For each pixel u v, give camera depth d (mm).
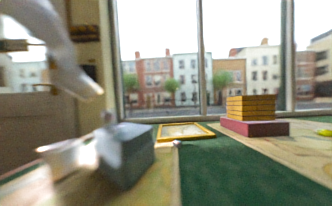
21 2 144
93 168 238
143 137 216
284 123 377
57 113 647
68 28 603
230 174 197
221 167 219
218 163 233
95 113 641
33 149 673
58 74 194
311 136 362
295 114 742
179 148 320
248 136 377
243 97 419
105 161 202
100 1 623
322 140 326
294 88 735
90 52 624
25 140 670
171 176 199
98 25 611
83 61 627
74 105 626
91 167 242
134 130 230
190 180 187
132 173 177
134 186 179
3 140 671
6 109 648
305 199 142
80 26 581
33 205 153
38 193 175
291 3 711
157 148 328
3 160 677
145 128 244
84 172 225
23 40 635
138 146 199
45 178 212
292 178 180
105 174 209
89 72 588
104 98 636
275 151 273
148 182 187
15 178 217
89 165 251
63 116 648
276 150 278
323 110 740
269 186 166
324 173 187
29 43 642
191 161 247
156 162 249
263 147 299
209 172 205
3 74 657
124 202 151
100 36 620
